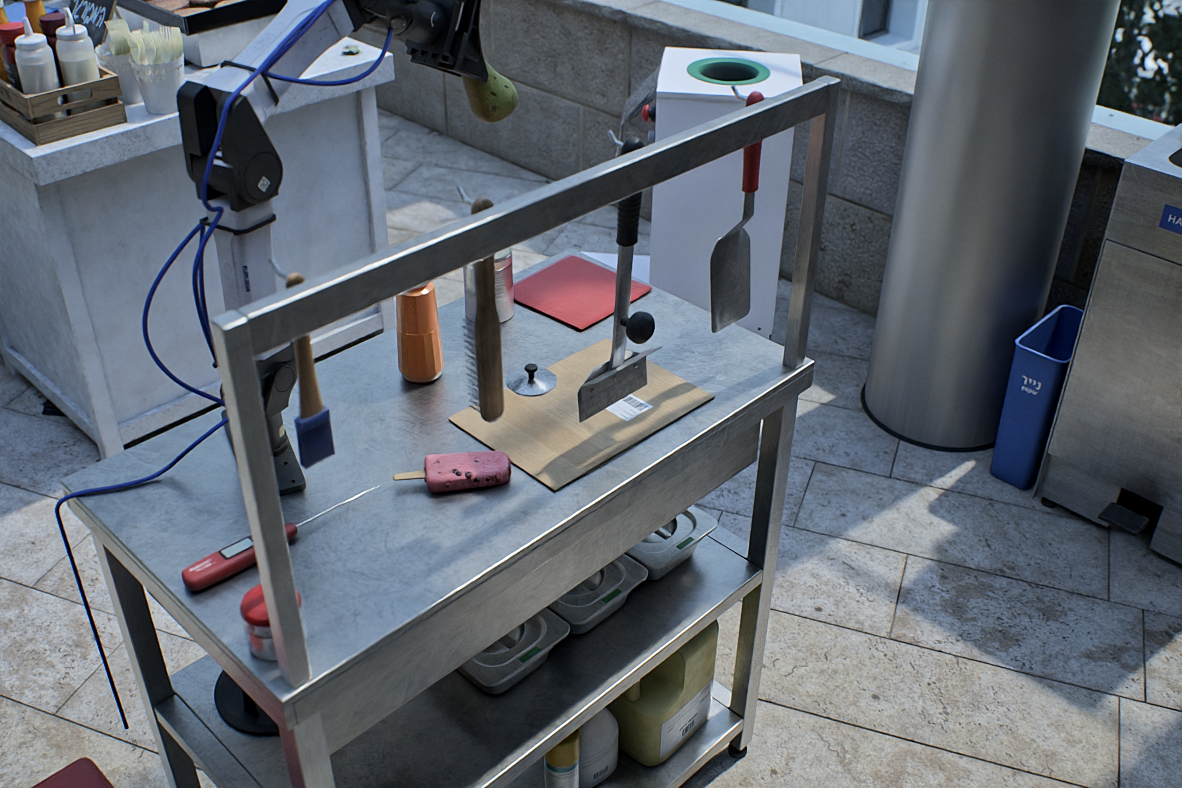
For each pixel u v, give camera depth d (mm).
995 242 2629
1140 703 2268
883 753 2168
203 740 1579
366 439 1518
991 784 2109
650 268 2913
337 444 1508
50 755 2133
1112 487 2629
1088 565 2602
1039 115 2460
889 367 2949
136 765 2120
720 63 2835
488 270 1200
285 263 3014
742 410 1591
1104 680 2319
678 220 2832
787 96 1392
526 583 1470
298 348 1066
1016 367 2688
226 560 1292
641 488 1483
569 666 1703
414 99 4714
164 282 2777
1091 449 2595
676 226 2841
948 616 2467
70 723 2196
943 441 2945
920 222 2708
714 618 1821
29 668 2309
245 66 1256
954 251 2673
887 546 2651
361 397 1598
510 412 1567
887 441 2986
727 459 1721
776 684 2307
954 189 2603
